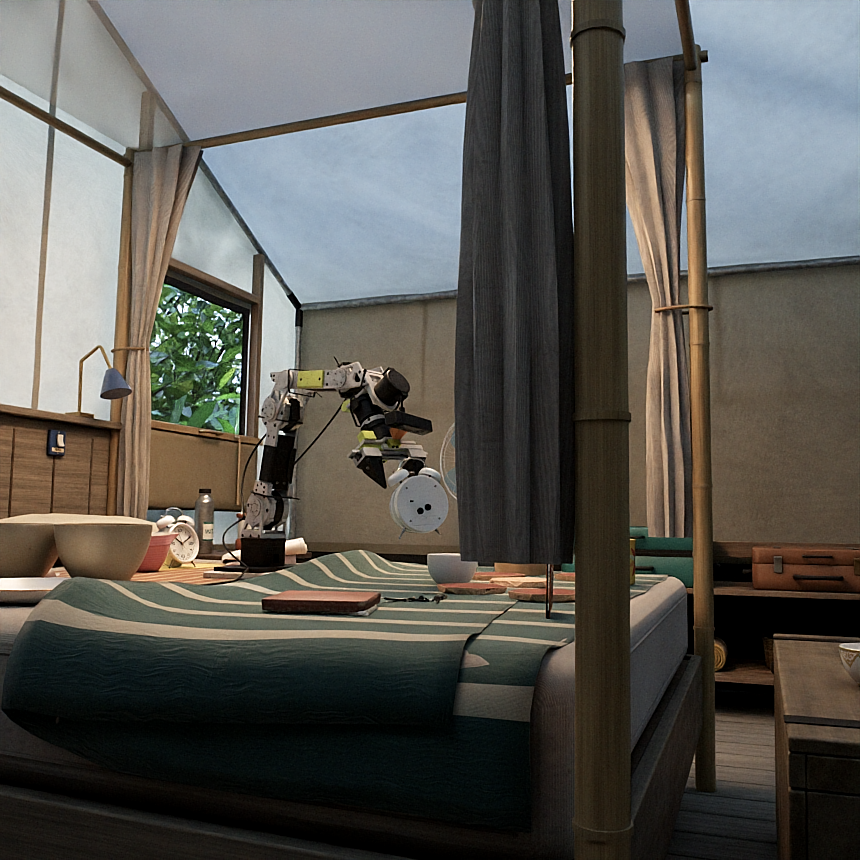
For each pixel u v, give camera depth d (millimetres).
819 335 3504
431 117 3265
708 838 1850
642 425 3733
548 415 804
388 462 4154
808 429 3481
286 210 3852
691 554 3101
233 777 949
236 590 1468
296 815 930
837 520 3408
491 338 829
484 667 883
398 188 3604
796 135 3040
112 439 2991
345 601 1198
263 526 1977
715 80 2909
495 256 840
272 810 941
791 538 3466
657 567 3142
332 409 4300
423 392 4123
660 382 2325
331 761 906
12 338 2717
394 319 4226
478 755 842
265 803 944
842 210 3302
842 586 2931
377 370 1845
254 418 3938
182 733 974
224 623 1078
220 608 1252
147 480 2962
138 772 991
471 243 864
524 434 802
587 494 784
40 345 2823
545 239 819
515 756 828
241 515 3369
